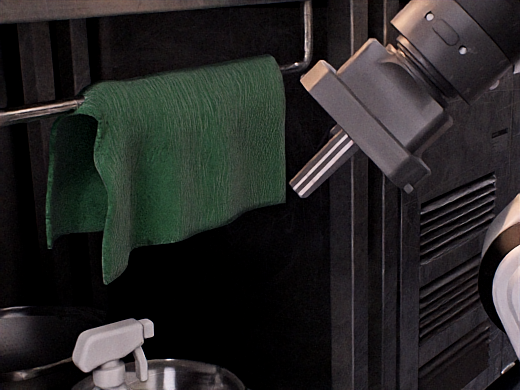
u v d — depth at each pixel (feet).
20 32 5.182
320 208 4.811
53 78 5.288
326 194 4.768
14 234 5.478
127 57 5.371
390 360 4.635
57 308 5.095
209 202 3.302
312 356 5.077
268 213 5.024
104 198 3.202
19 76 5.348
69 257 5.574
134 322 3.365
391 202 4.415
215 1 3.108
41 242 5.510
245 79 3.451
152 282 5.691
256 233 5.107
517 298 3.163
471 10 2.158
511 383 6.802
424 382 4.994
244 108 3.434
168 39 5.154
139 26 5.259
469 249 5.233
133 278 5.784
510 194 5.604
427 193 4.719
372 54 2.288
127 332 3.330
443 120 2.257
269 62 3.593
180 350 5.685
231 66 3.430
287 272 5.042
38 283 5.676
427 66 2.232
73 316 5.061
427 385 5.055
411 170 2.281
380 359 4.588
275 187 3.668
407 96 2.265
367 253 4.303
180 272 5.527
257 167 3.585
